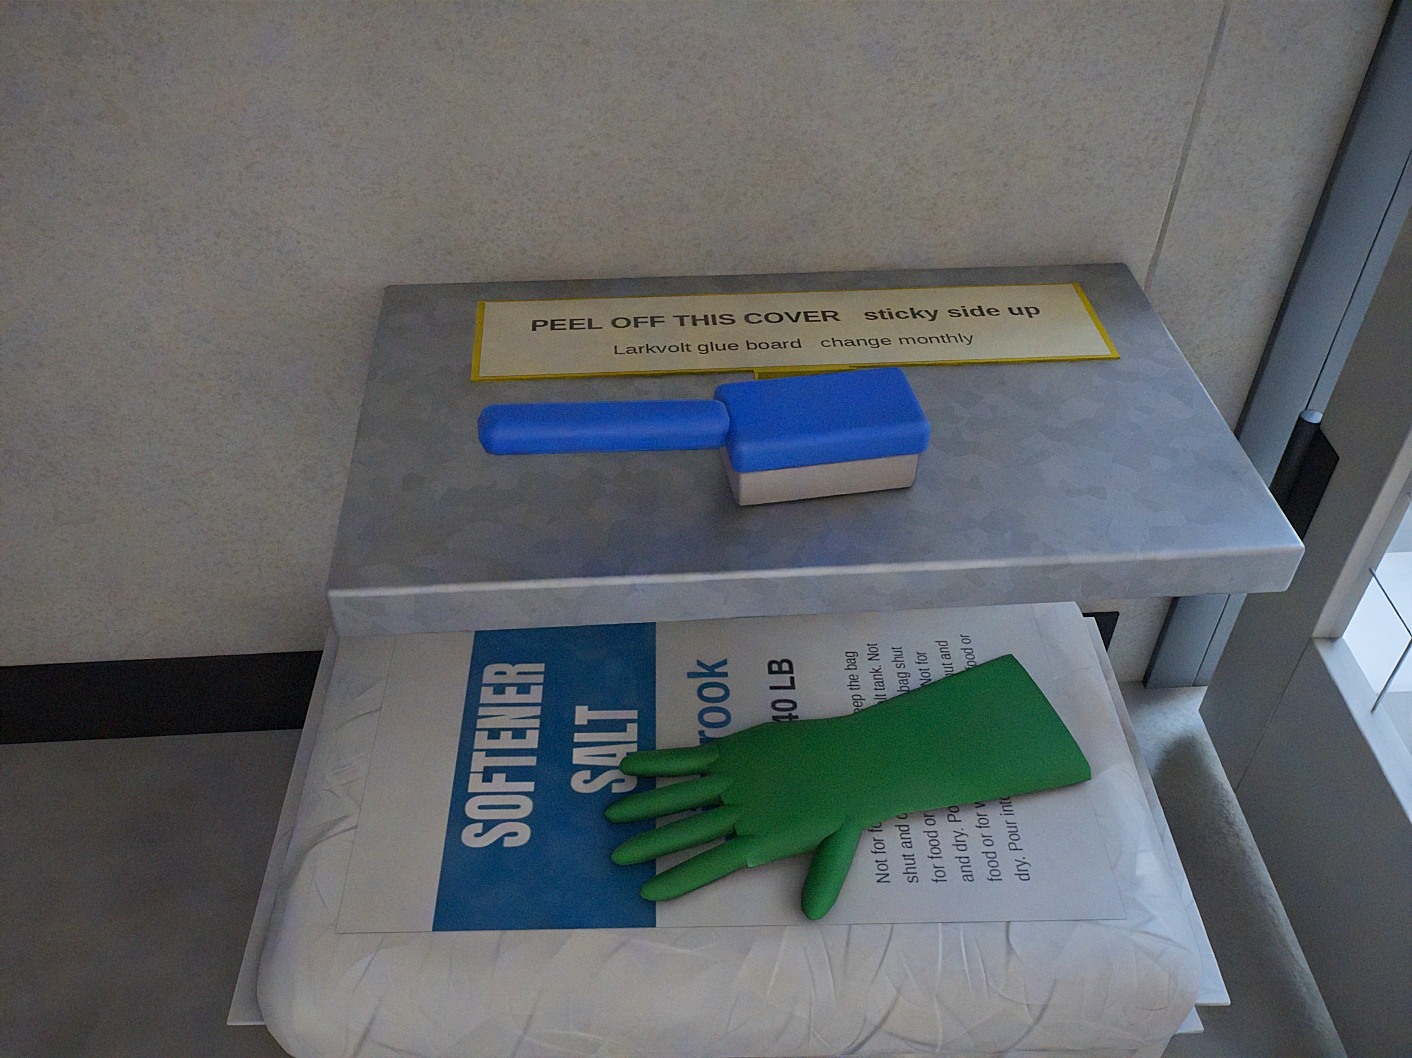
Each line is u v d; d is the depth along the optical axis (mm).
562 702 919
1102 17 786
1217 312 941
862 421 681
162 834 1078
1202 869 1066
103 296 859
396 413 760
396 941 778
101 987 975
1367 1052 906
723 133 816
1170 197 877
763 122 814
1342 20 799
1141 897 808
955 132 829
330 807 852
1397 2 786
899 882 812
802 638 969
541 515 694
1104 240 892
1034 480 722
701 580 663
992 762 867
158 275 851
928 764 866
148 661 1090
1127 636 1176
